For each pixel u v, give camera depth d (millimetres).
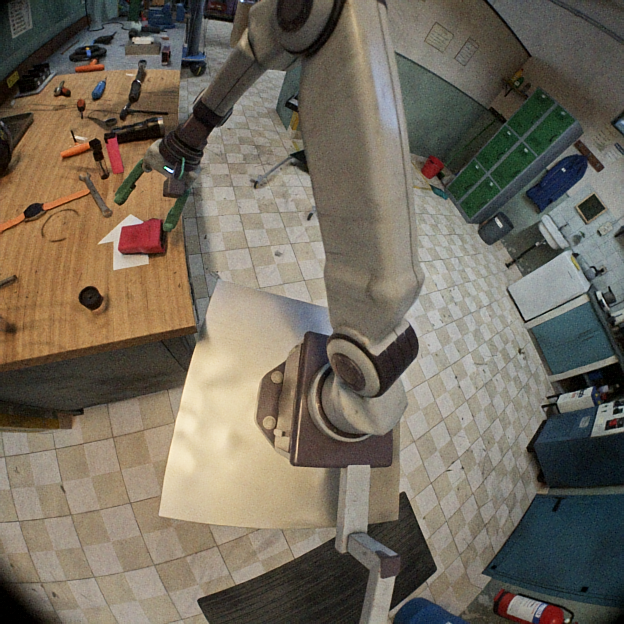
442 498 1245
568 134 1793
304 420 323
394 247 165
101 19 1009
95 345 316
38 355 263
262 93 2749
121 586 507
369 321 202
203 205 1592
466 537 1149
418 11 1454
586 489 1165
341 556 915
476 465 1441
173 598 570
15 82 404
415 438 1388
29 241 318
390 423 271
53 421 645
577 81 1669
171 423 967
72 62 592
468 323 2090
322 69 130
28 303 282
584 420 1436
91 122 500
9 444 563
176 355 570
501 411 1766
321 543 928
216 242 1502
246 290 613
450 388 1672
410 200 168
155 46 776
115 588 490
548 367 2290
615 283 1887
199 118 290
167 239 451
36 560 375
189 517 341
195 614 560
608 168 1722
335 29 110
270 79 3094
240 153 1994
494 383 1880
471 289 2359
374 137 134
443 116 2721
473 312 2197
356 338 218
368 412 260
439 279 2206
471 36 1727
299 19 110
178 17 1013
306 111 156
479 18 1538
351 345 221
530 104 1959
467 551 1099
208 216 1567
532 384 2105
